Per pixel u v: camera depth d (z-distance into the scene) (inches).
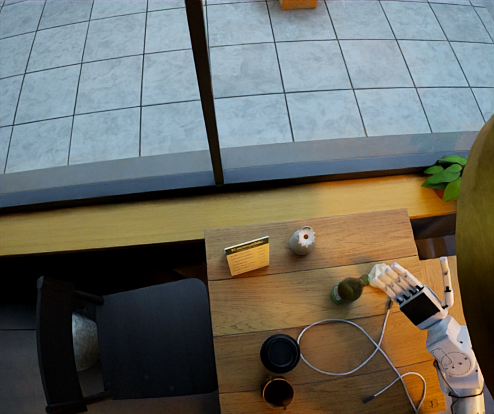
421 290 30.79
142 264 65.04
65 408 34.23
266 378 36.84
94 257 58.04
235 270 39.72
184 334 48.63
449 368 29.27
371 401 35.94
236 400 35.94
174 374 46.64
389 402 35.87
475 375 29.06
